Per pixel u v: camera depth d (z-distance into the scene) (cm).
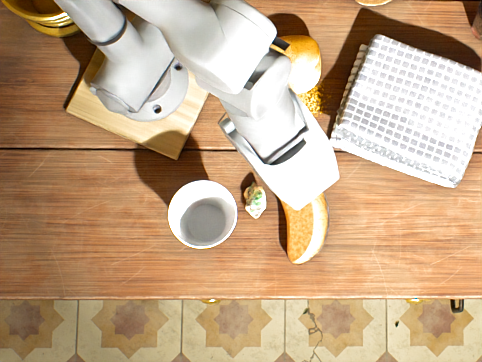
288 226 143.2
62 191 145.0
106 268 143.6
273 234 146.2
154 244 144.7
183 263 144.5
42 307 223.1
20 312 222.6
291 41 145.6
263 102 106.3
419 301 171.6
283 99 112.1
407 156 142.2
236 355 224.5
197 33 98.6
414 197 148.7
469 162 150.3
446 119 144.1
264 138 116.3
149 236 144.8
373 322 228.0
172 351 223.6
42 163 145.4
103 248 144.0
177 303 225.5
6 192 144.3
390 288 146.1
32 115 146.5
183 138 146.5
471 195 149.4
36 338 221.9
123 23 126.0
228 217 142.3
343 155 149.0
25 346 221.4
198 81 107.5
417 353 227.6
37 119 146.5
